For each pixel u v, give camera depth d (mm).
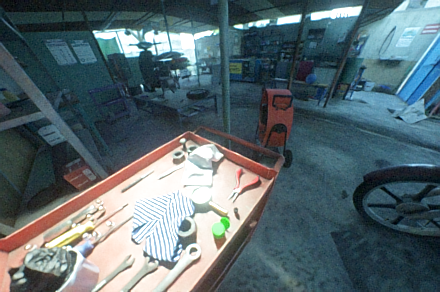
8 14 2156
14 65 328
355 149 1581
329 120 2282
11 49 1600
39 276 149
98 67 2470
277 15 4487
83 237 267
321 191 1147
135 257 258
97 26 4098
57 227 287
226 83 890
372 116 2367
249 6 3811
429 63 2589
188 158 446
